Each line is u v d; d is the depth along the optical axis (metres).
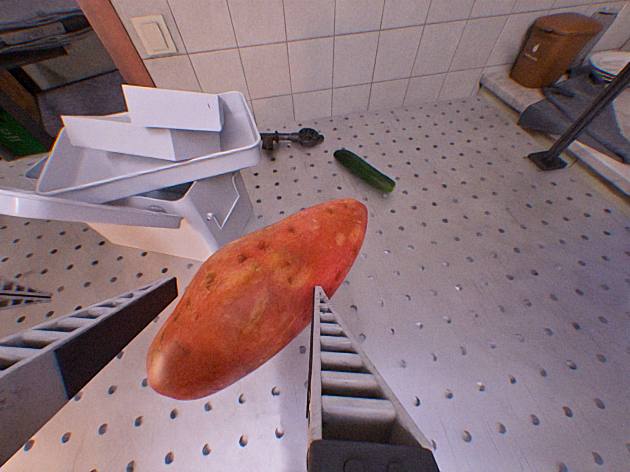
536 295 0.423
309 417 0.071
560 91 0.798
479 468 0.304
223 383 0.137
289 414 0.343
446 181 0.587
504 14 0.783
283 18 0.683
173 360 0.132
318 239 0.160
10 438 0.072
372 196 0.570
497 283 0.438
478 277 0.446
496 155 0.633
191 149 0.309
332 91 0.875
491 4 0.753
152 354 0.142
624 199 0.618
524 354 0.373
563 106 0.765
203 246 0.426
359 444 0.057
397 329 0.401
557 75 0.820
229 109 0.432
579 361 0.365
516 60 0.913
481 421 0.330
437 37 0.798
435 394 0.349
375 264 0.470
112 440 0.334
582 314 0.402
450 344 0.385
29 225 0.562
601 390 0.344
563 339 0.382
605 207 0.524
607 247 0.470
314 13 0.687
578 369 0.359
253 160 0.349
